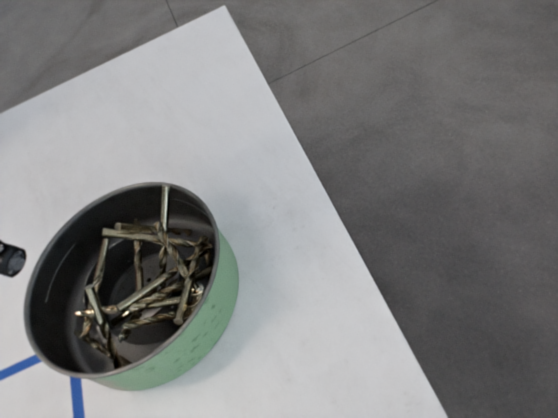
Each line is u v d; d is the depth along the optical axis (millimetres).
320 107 1797
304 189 698
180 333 527
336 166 1629
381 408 514
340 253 626
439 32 1845
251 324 606
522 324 1206
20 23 2802
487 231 1362
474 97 1631
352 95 1787
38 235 790
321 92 1839
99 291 657
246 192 723
